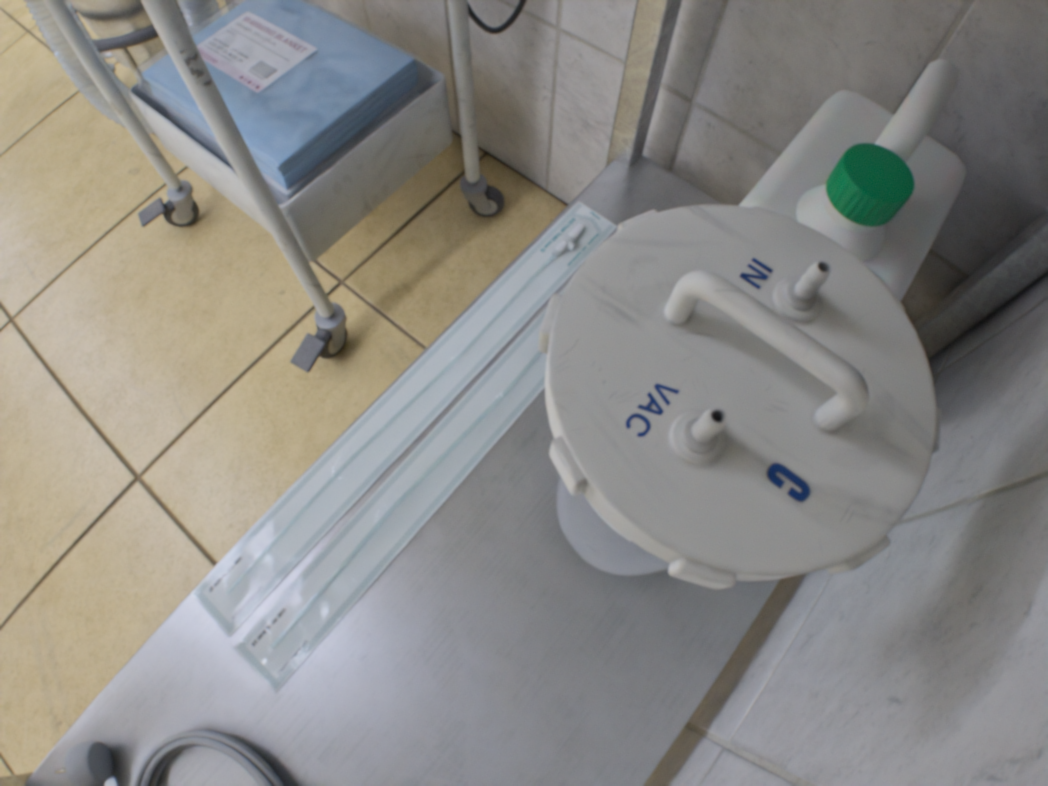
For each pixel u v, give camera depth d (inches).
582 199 25.39
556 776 17.24
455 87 36.39
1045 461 11.16
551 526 20.10
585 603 19.18
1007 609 9.48
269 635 18.56
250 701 17.81
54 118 41.25
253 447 31.55
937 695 9.71
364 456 20.88
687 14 22.41
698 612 19.13
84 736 17.09
